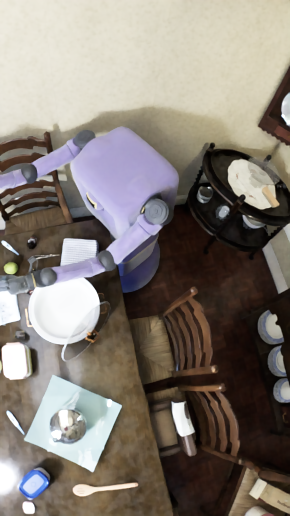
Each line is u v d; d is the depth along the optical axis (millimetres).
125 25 975
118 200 1148
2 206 1710
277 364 1835
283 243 2137
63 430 1010
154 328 1662
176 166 2018
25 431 1120
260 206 1710
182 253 2346
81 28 953
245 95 1445
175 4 898
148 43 1080
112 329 1330
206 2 892
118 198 1149
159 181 1166
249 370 2040
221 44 1111
